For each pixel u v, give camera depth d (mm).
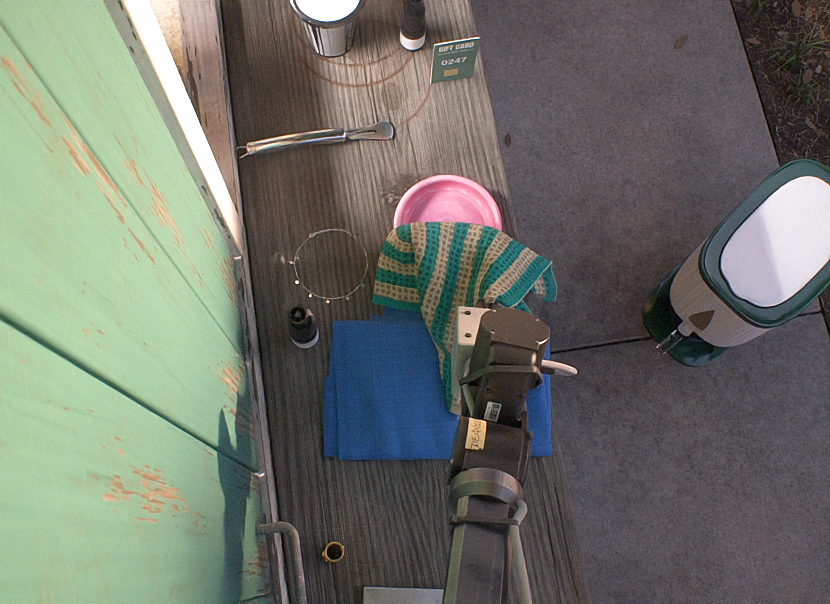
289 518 926
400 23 1091
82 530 339
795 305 1541
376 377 961
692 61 2142
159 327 529
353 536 924
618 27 2160
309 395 962
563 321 1952
